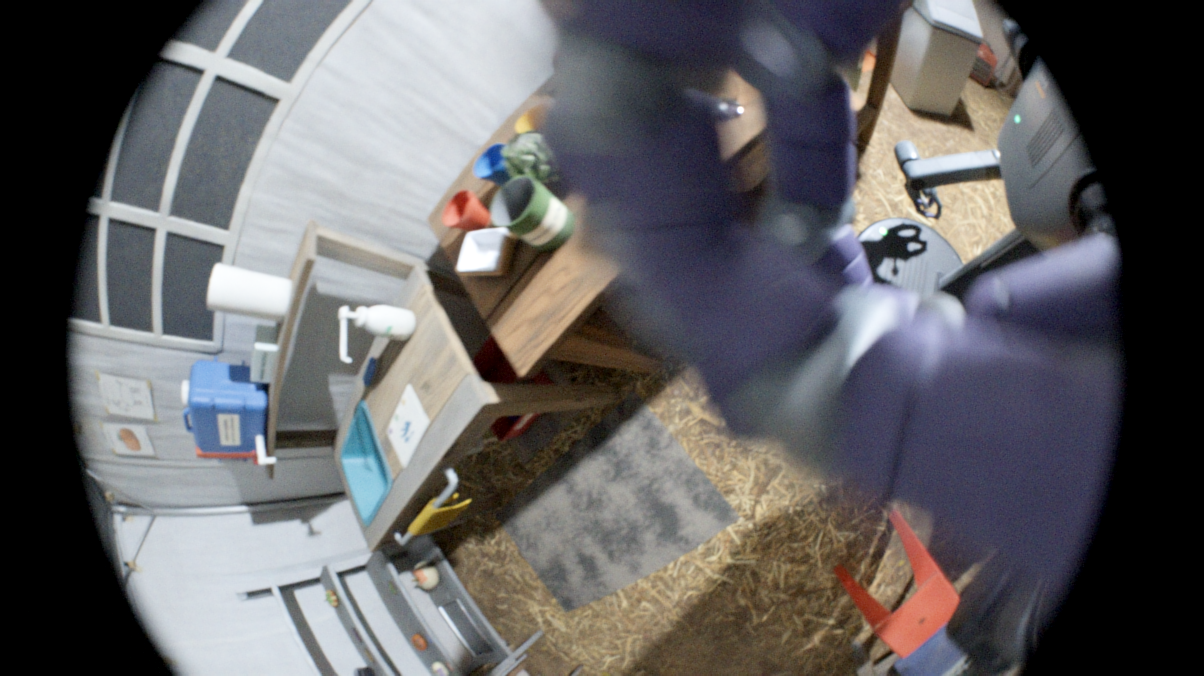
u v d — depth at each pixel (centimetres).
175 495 41.7
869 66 82.8
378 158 58.6
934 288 61.6
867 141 89.3
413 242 85.8
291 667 45.6
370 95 44.5
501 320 59.7
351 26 27.0
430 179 74.2
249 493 88.1
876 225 72.3
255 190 37.9
